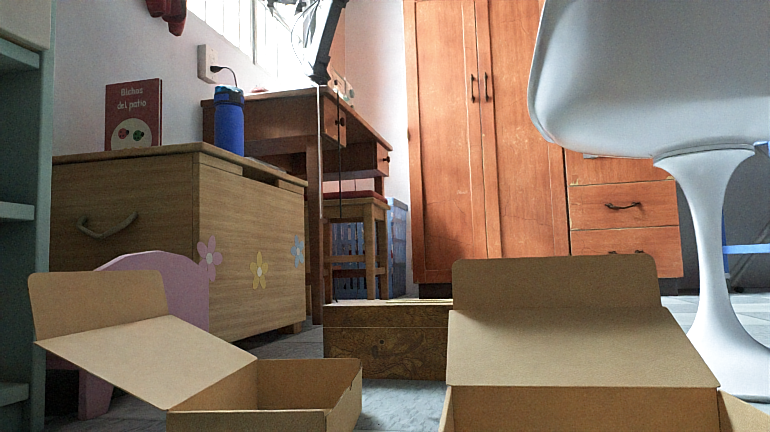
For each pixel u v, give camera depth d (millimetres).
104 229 1002
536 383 462
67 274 492
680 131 733
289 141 1678
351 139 2192
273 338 1293
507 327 548
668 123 718
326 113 1615
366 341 804
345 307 818
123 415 640
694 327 788
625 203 2237
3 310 593
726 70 646
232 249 1060
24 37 574
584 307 567
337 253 2826
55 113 1166
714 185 777
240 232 1095
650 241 2200
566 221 2289
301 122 1611
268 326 1196
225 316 1020
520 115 2384
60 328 465
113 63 1349
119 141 1232
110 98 1249
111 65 1341
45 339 445
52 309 461
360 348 806
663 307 552
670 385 442
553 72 798
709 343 750
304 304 1408
